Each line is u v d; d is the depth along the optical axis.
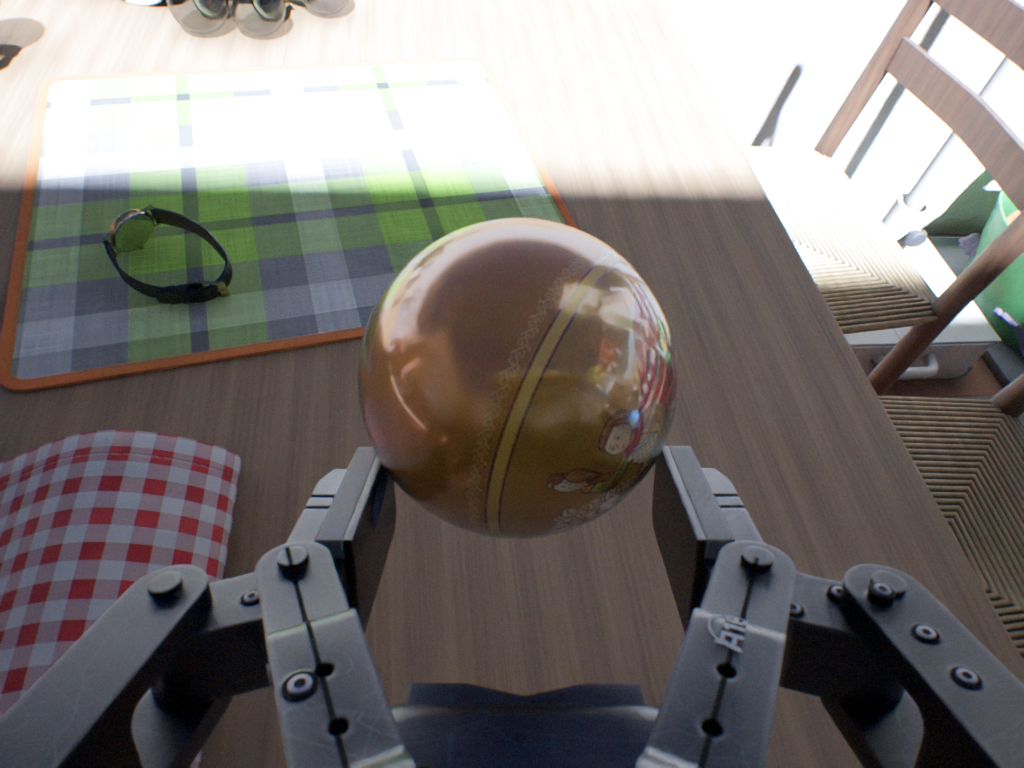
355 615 0.093
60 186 0.433
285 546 0.115
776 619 0.098
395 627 0.294
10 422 0.331
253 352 0.371
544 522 0.123
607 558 0.325
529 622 0.302
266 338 0.378
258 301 0.394
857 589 0.104
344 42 0.587
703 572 0.120
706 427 0.380
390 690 0.278
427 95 0.548
